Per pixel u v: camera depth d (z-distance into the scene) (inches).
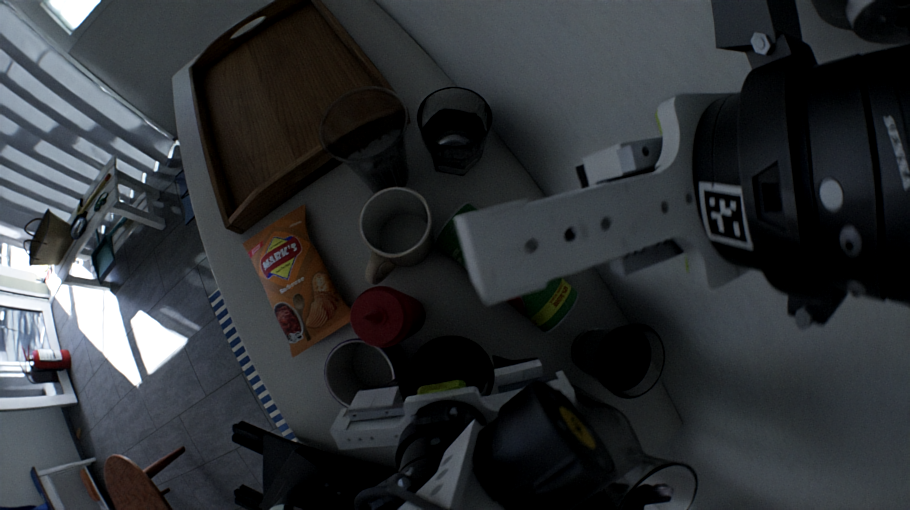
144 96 42.19
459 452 4.42
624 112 8.80
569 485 3.53
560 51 9.49
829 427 4.18
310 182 17.63
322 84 18.77
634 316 15.60
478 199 17.63
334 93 18.60
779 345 6.49
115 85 33.79
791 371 6.08
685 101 2.80
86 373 45.97
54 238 28.77
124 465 27.38
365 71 18.90
